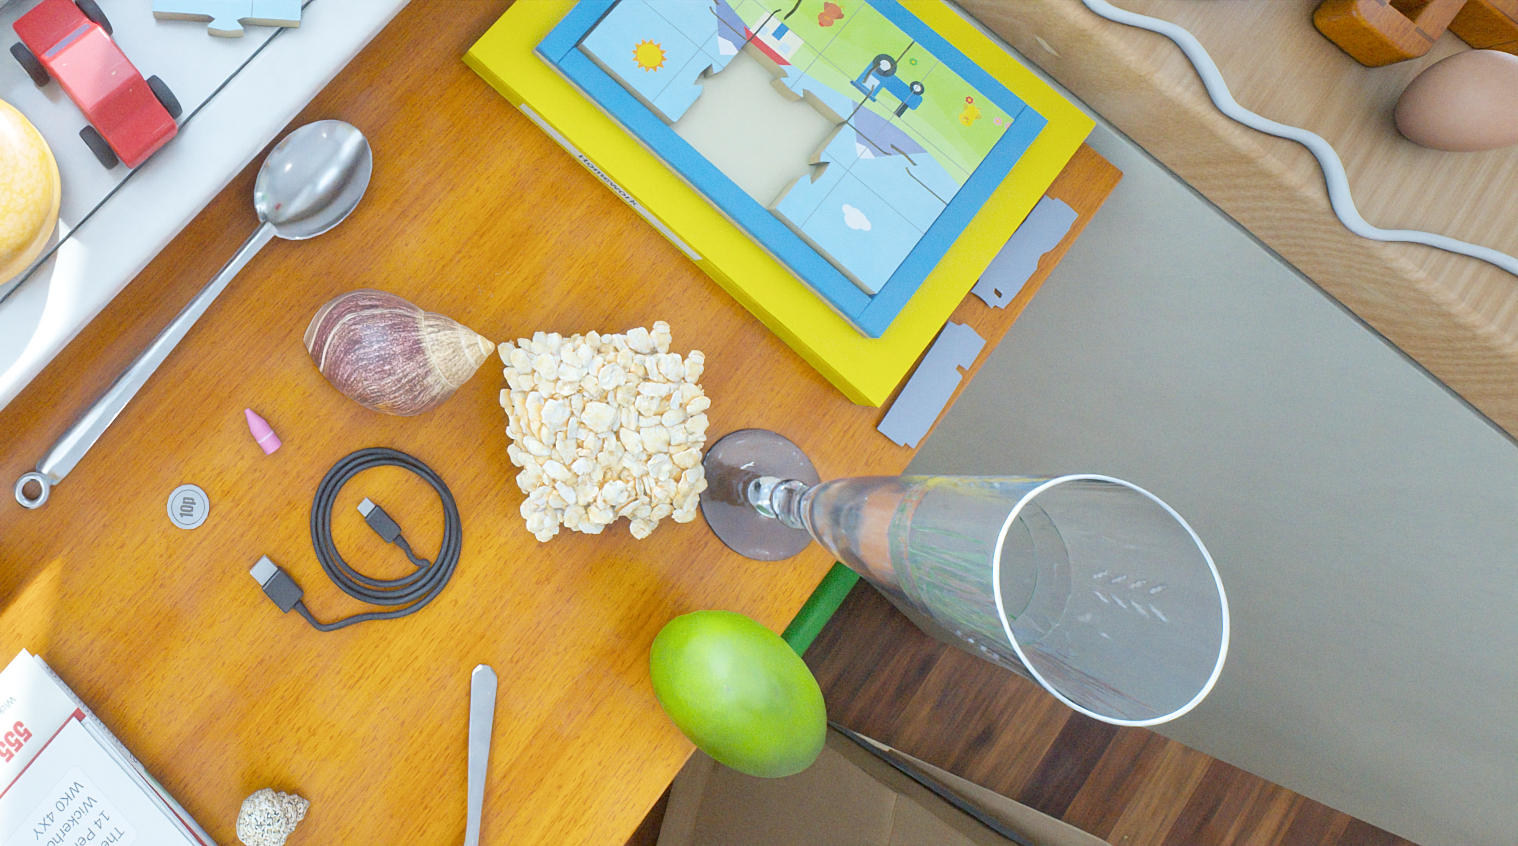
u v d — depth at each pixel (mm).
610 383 343
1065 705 1155
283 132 412
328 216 396
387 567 371
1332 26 383
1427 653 525
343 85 418
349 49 326
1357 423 442
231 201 404
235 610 366
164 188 311
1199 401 508
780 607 370
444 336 340
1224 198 403
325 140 405
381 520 369
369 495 377
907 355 381
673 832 1070
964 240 393
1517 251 370
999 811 917
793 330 382
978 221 395
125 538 371
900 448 386
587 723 359
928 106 394
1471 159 378
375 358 339
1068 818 1126
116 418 382
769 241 382
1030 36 414
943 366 392
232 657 362
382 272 399
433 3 428
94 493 375
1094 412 583
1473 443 404
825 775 877
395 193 407
